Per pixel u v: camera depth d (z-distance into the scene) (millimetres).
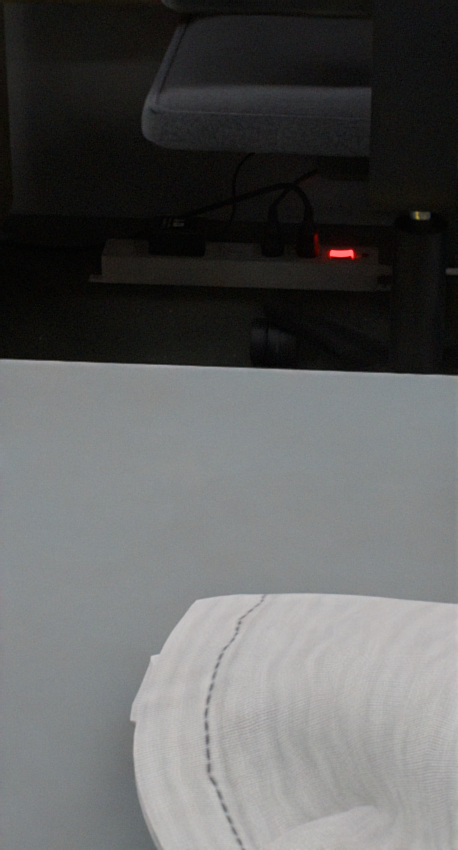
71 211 2816
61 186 2801
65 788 446
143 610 501
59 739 460
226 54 1985
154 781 429
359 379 598
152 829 422
